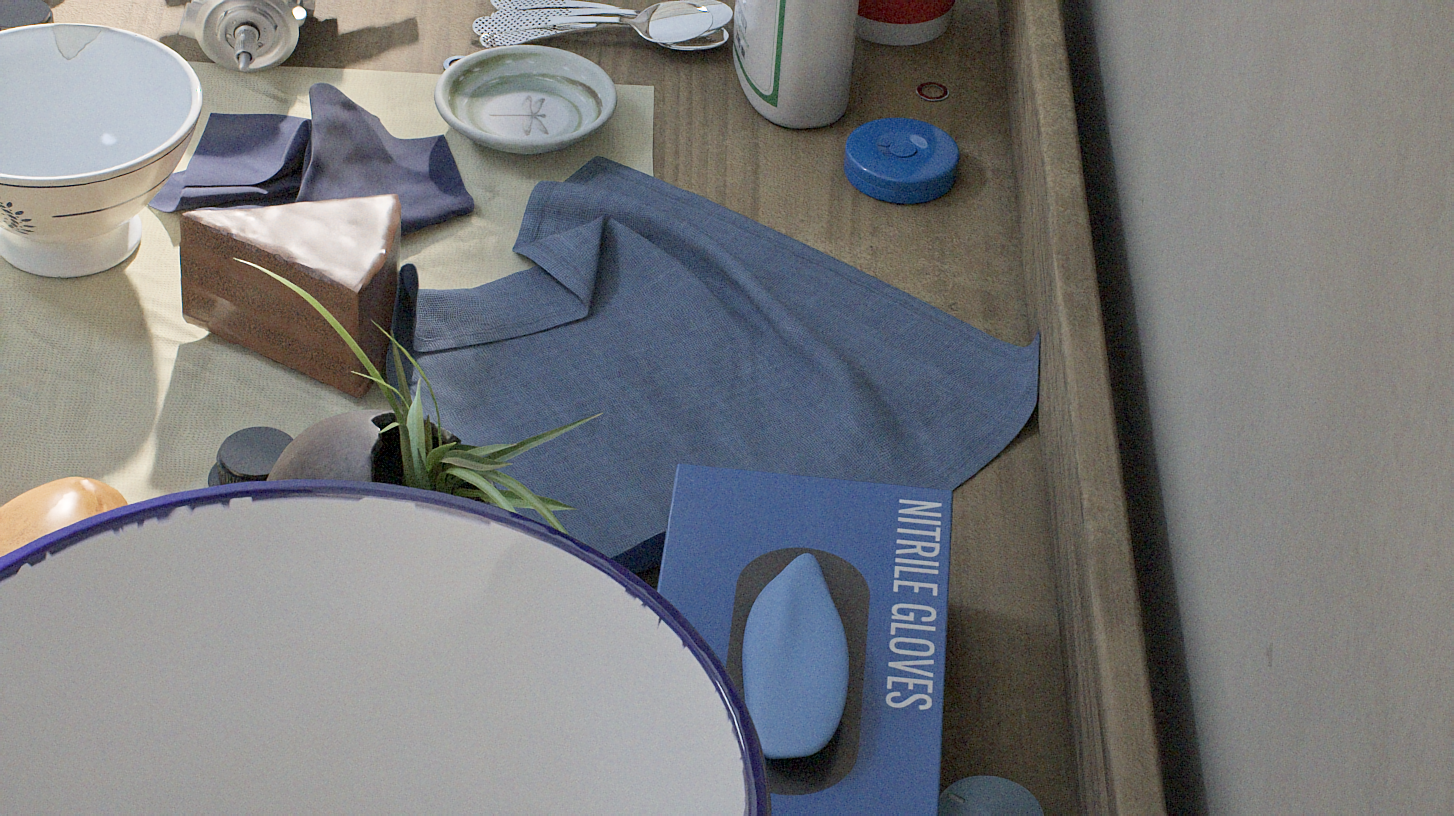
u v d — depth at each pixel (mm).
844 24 1598
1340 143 1005
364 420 1275
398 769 1026
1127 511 1284
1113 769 1163
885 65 1690
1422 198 891
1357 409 959
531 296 1500
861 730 1190
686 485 1300
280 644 1002
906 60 1696
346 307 1396
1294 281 1066
